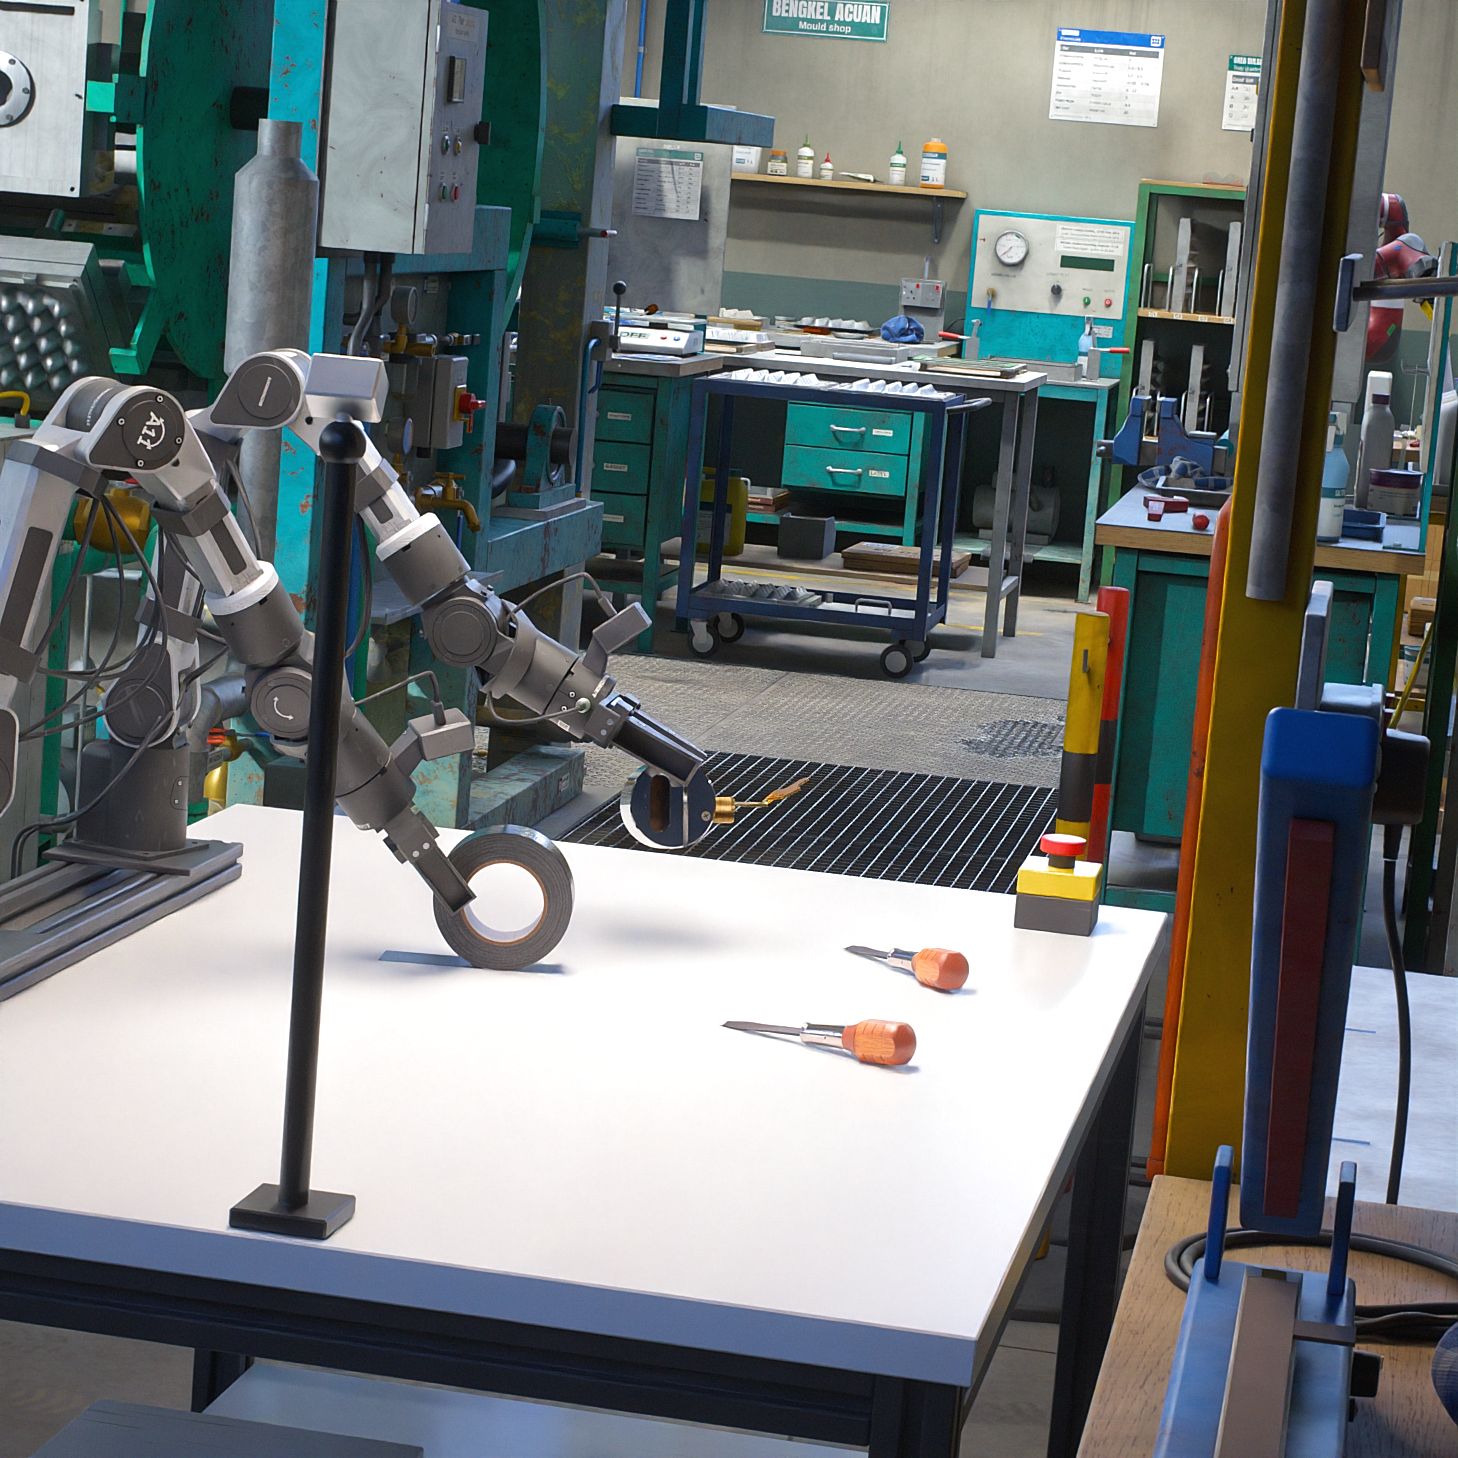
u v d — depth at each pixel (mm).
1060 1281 4718
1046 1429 4251
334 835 3369
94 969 2759
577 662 2985
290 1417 3407
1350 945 1410
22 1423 3998
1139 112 13450
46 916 2917
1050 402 13657
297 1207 2147
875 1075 2629
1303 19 2076
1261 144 7567
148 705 2987
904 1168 2386
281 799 5592
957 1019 2828
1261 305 2102
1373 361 11205
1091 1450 1680
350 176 5772
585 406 8064
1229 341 13504
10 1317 2173
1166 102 13430
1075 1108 2581
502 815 7518
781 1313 2066
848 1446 4139
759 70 13692
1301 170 2067
